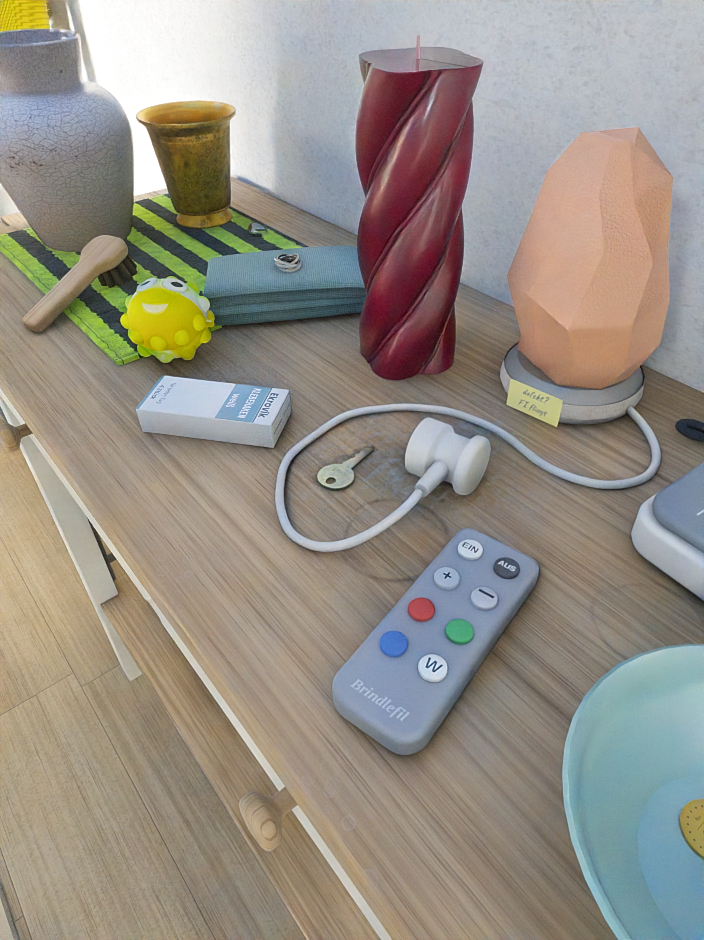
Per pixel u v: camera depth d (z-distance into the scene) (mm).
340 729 285
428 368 494
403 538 369
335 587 344
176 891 945
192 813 1023
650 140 439
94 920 921
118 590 1072
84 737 1120
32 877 964
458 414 450
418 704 276
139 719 1142
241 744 872
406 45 564
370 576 349
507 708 291
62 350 533
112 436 446
